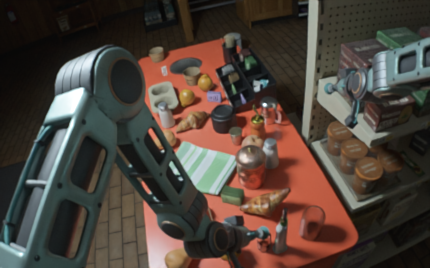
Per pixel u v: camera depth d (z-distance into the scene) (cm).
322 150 106.1
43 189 25.3
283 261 71.1
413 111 71.0
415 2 78.1
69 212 25.8
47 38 503.7
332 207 80.4
